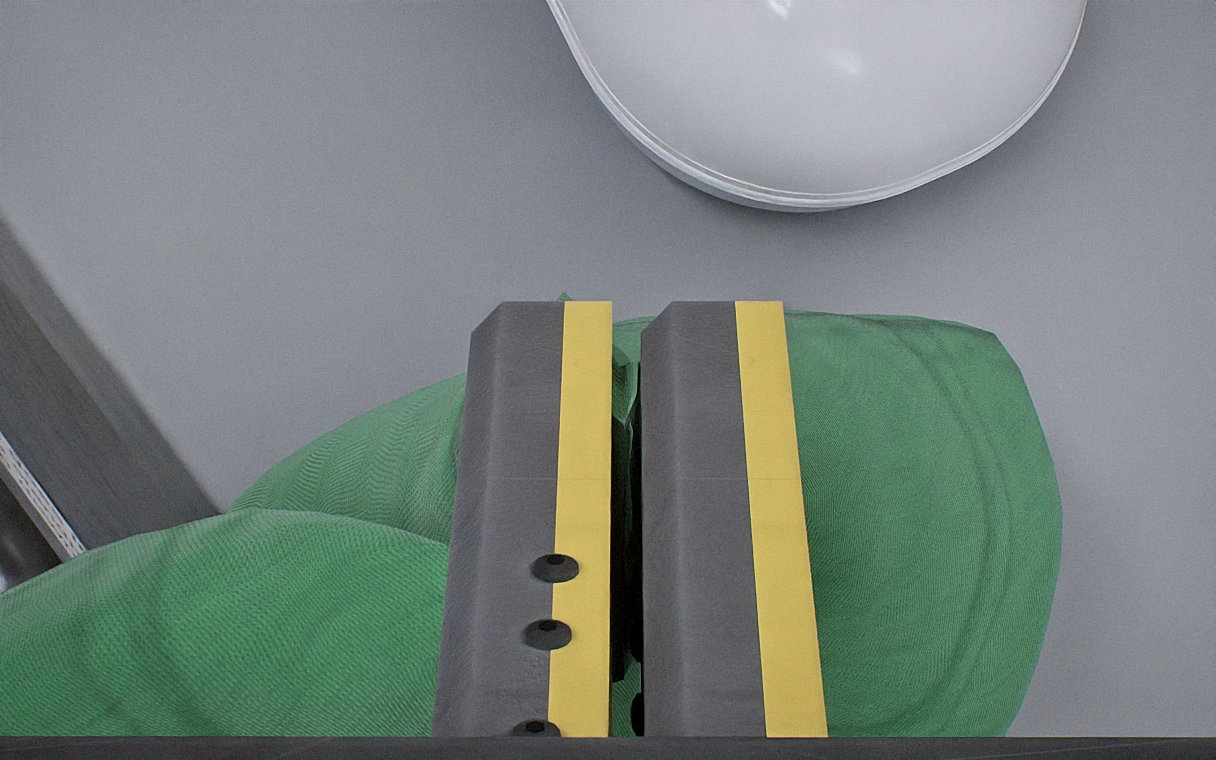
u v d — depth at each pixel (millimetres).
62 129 331
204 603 217
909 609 254
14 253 335
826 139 309
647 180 337
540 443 172
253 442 324
